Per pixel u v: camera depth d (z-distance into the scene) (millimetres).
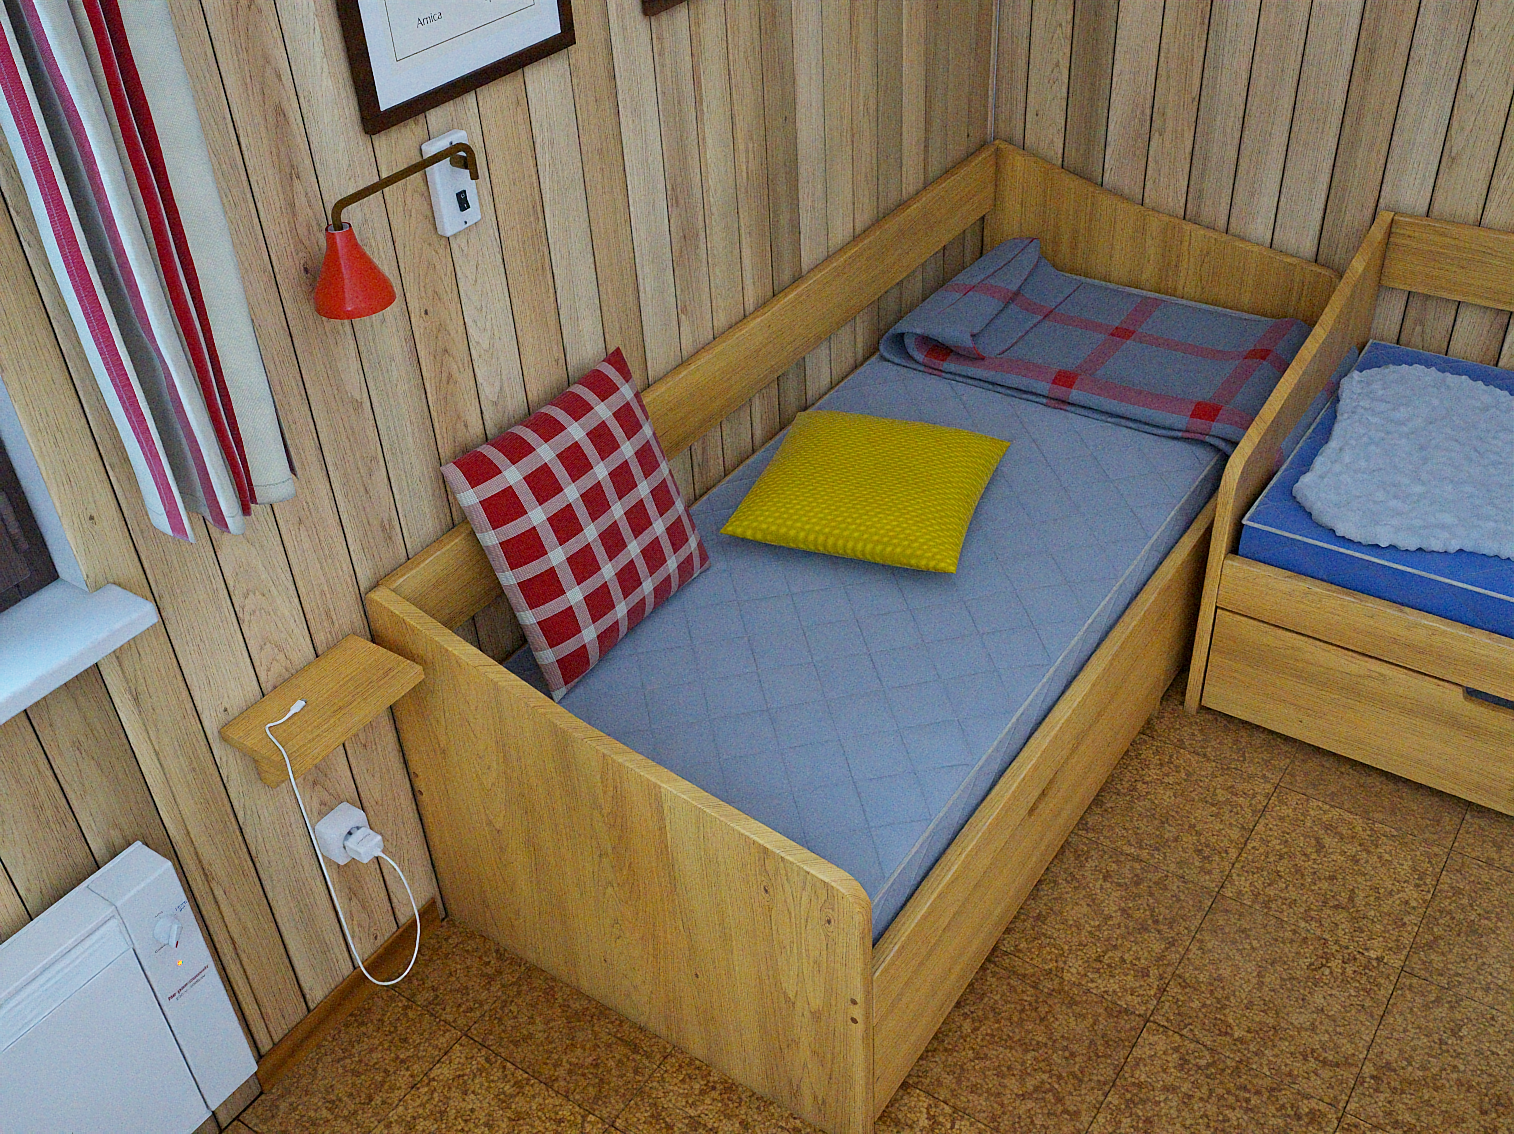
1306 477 2639
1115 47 3141
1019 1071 2262
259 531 1950
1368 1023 2297
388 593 2136
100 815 1876
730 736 2234
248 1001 2212
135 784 1907
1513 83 2745
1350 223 3050
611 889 2180
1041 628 2398
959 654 2355
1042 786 2346
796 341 2899
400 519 2169
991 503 2689
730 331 2726
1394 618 2507
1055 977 2397
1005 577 2509
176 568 1856
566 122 2201
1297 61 2942
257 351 1645
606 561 2297
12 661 1668
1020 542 2587
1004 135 3396
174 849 2003
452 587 2263
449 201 2017
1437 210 2939
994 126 3399
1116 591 2505
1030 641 2374
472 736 2178
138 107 1472
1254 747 2790
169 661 1892
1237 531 2671
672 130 2418
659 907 2126
